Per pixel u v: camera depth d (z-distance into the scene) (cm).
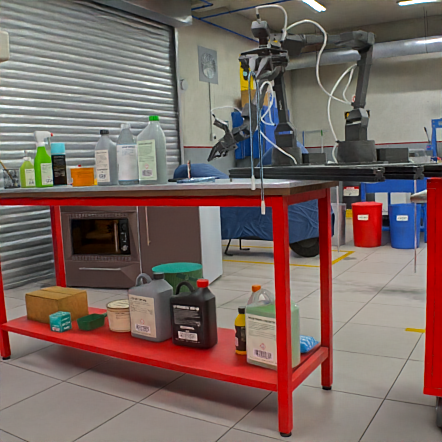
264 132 732.0
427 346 163.0
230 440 173.1
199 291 210.2
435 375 162.5
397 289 364.5
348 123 174.3
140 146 199.0
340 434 172.6
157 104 595.0
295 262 484.2
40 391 217.5
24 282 432.1
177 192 184.3
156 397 209.7
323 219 201.7
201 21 676.8
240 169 222.1
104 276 407.4
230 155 747.4
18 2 426.9
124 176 204.5
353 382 214.6
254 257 520.0
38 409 200.1
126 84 548.1
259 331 186.9
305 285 392.3
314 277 417.7
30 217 440.4
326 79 898.5
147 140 196.8
